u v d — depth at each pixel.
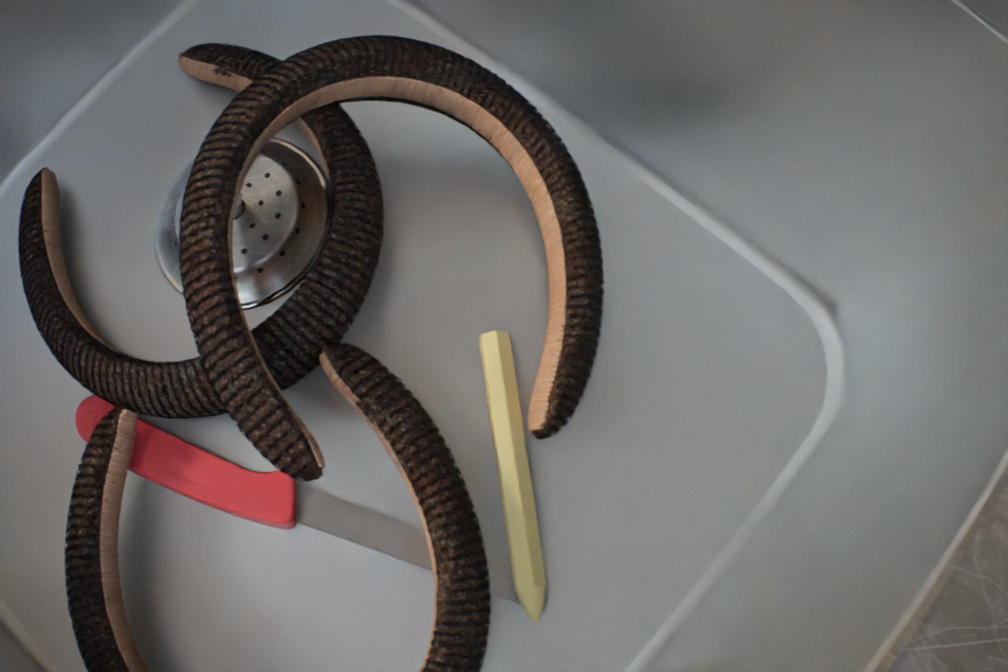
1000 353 0.234
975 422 0.216
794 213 0.357
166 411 0.351
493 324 0.391
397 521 0.362
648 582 0.359
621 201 0.407
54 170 0.415
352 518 0.361
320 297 0.352
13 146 0.403
